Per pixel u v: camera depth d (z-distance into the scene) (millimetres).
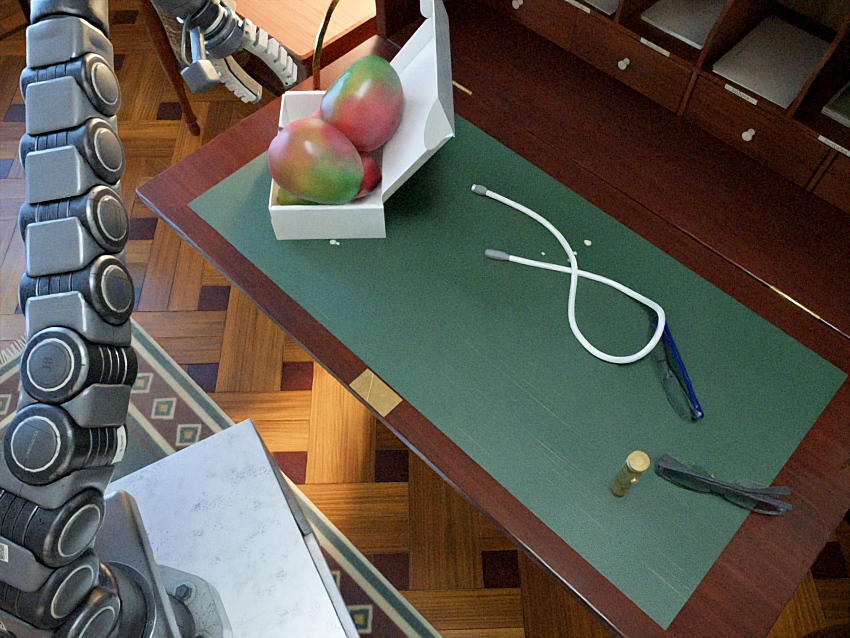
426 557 1466
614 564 731
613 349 864
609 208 981
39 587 502
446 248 941
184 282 1817
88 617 547
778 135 975
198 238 947
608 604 712
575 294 905
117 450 536
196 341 1727
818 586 1443
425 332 874
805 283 918
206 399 1639
